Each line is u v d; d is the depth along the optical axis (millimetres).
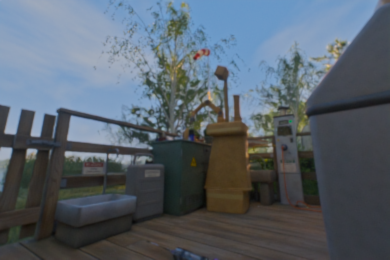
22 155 1152
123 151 1756
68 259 918
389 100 395
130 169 1592
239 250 995
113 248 1024
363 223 396
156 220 1549
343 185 426
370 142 407
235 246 1045
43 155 1237
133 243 1093
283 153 2317
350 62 454
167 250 996
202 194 2014
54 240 1155
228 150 1977
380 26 429
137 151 1895
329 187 443
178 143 1834
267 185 2173
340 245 415
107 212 1168
